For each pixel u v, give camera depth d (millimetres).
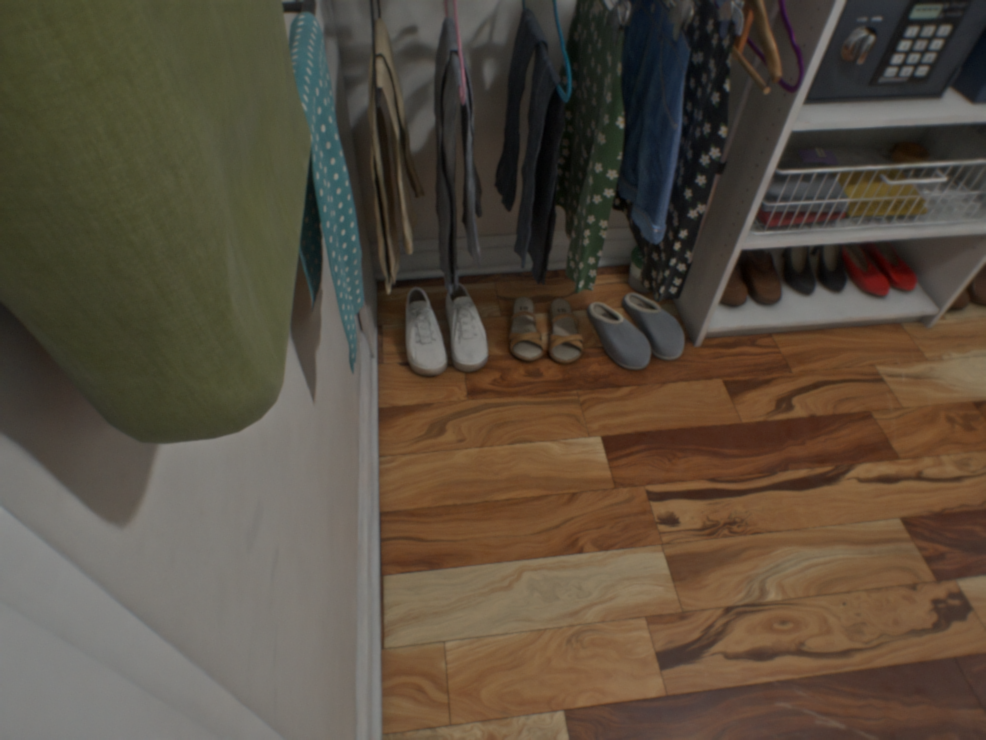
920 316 1857
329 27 1274
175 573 394
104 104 156
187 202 191
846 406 1661
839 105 1322
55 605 243
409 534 1401
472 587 1326
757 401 1665
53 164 157
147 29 164
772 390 1691
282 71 335
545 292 1922
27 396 263
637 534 1412
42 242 174
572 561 1368
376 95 997
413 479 1491
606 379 1703
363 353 1594
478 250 1333
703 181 1221
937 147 1765
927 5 1180
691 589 1334
